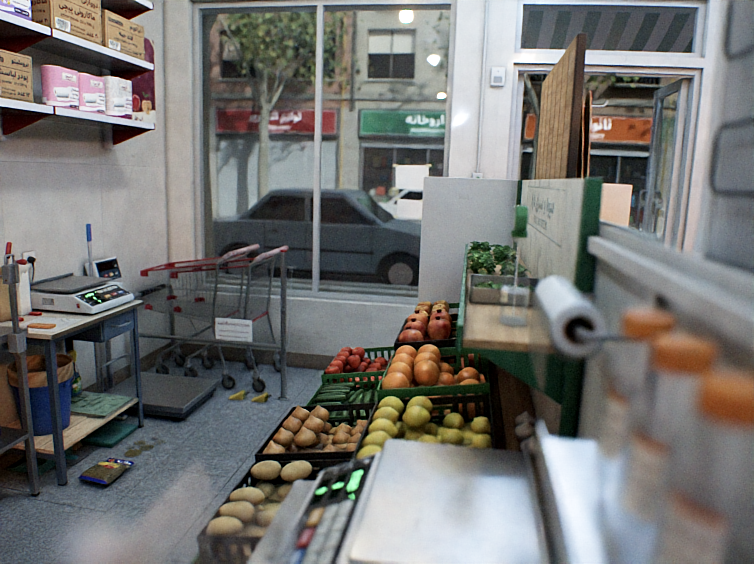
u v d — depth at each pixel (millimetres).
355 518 845
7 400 2866
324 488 994
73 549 148
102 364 3663
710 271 506
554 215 1416
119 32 3073
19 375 2390
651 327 454
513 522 794
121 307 2982
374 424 1305
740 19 576
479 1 3738
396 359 1692
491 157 3907
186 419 3399
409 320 2122
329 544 793
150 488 2629
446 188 2502
